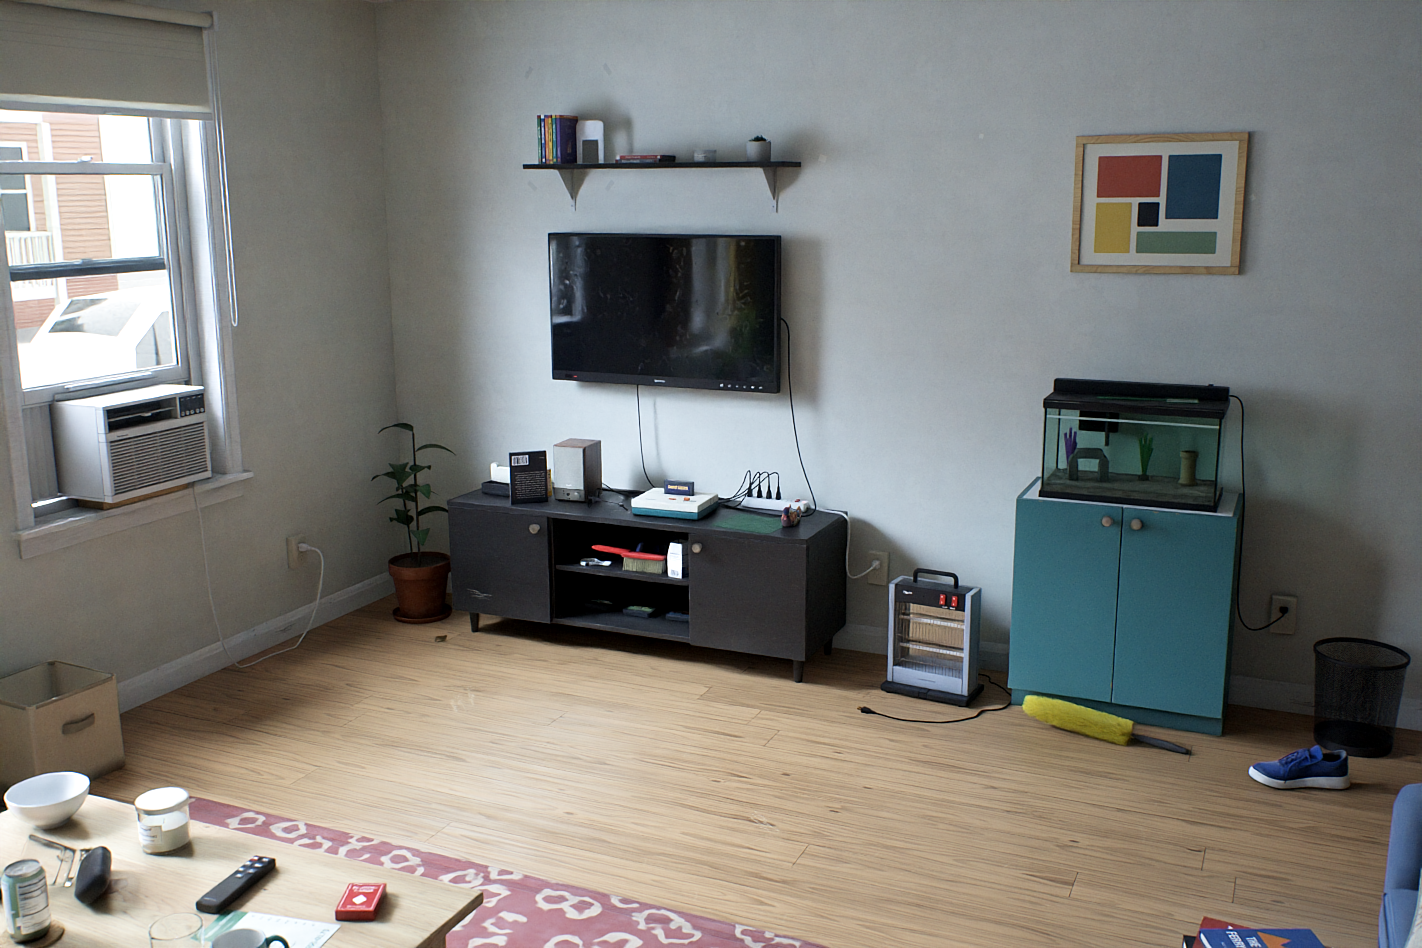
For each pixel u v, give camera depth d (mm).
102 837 2565
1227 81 4002
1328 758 3767
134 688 4342
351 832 3503
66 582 4084
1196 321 4168
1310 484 4124
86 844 2538
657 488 4831
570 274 4931
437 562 5235
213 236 4497
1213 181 4057
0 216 3875
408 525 5222
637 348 4877
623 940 2989
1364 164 3897
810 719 4227
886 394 4626
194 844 2537
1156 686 4067
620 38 4775
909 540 4695
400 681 4566
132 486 4148
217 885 2349
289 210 4831
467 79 5063
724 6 4595
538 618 4855
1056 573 4126
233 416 4644
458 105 5101
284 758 3957
